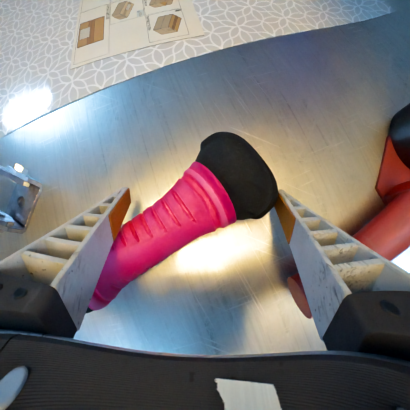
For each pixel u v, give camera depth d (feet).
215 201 0.444
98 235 0.361
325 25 0.781
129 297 0.532
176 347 0.481
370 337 0.175
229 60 0.742
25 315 0.190
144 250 0.445
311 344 0.455
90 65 0.778
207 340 0.483
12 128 0.724
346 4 0.825
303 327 0.472
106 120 0.700
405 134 0.540
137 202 0.612
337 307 0.218
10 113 0.748
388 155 0.585
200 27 0.794
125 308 0.522
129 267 0.442
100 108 0.716
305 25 0.783
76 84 0.755
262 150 0.635
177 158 0.644
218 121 0.672
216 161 0.450
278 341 0.466
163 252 0.457
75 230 0.355
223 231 0.574
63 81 0.767
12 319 0.195
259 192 0.436
